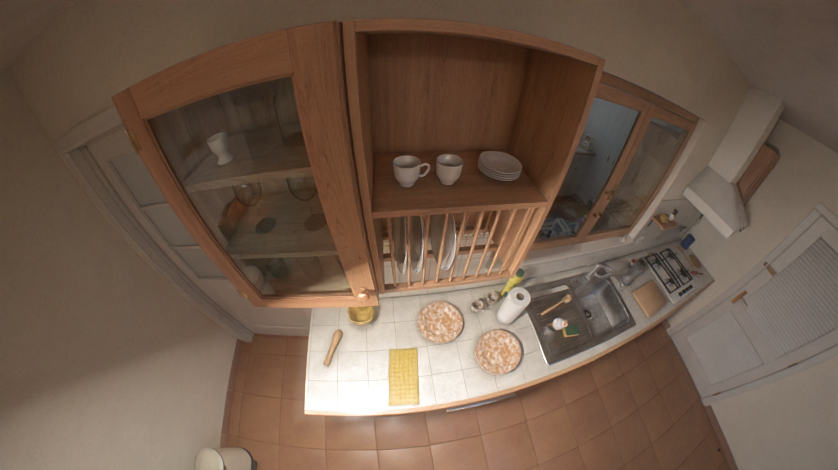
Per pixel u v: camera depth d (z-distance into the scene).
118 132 0.428
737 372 0.758
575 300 1.233
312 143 0.316
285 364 1.612
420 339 1.088
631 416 1.173
